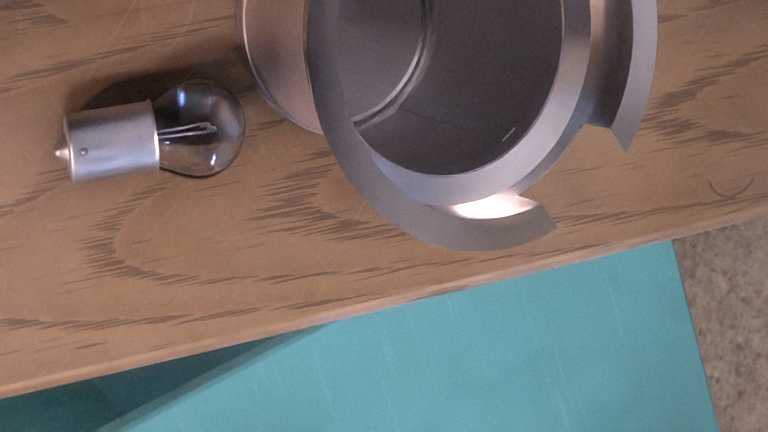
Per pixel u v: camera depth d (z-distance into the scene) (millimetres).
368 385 557
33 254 378
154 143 369
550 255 437
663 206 450
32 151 375
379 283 417
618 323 596
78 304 385
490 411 578
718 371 1576
